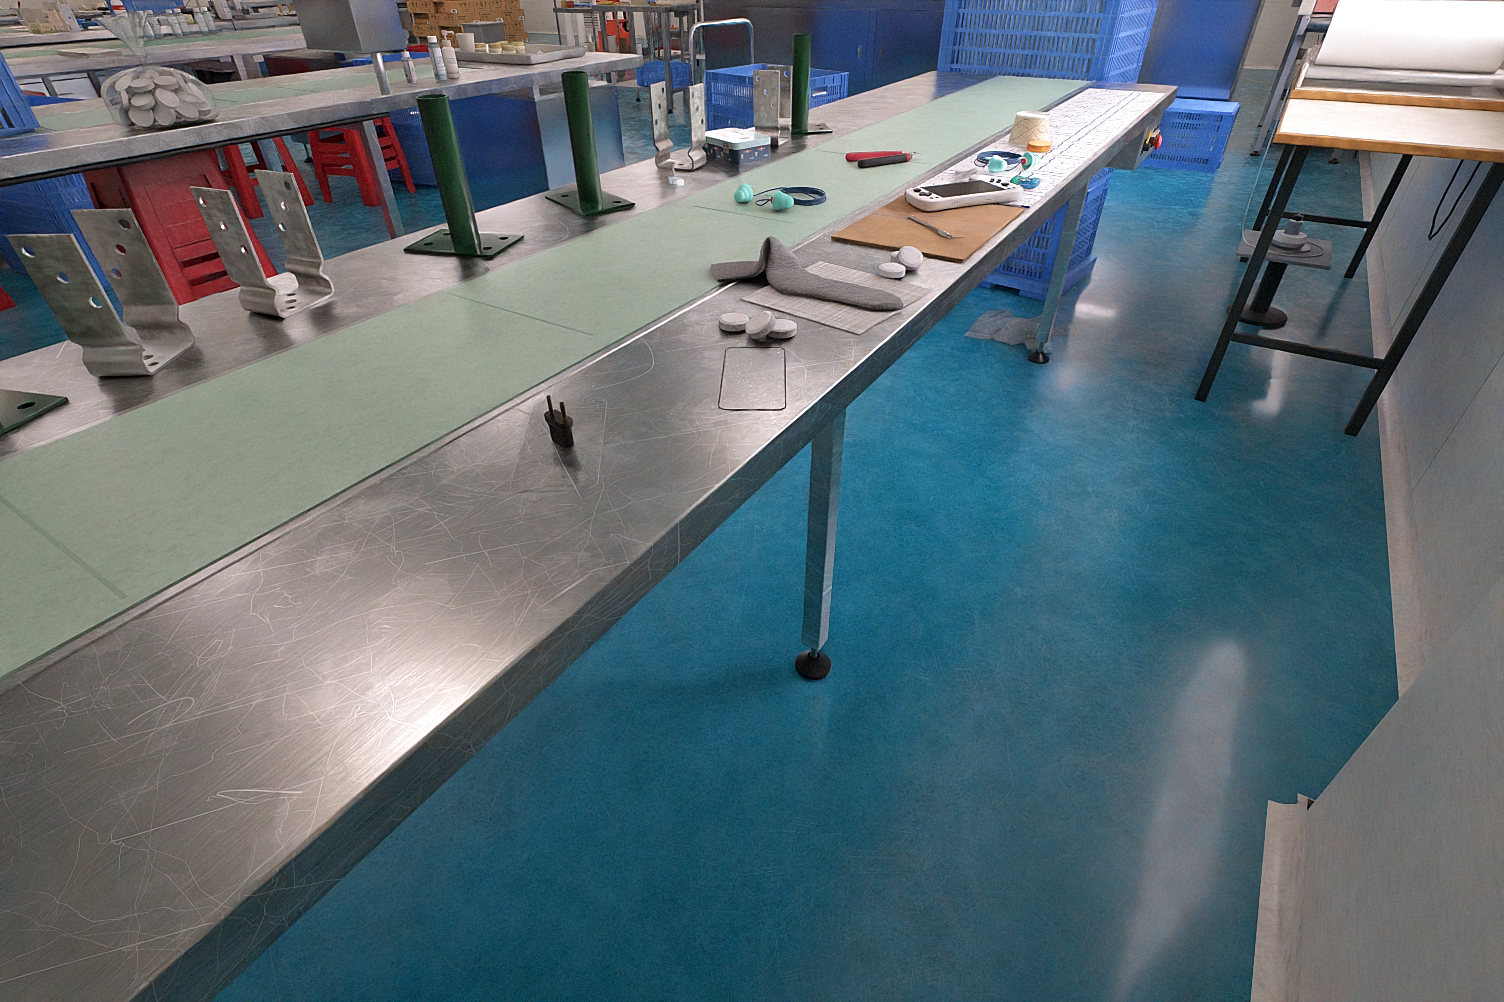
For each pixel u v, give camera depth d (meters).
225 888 0.351
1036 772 1.253
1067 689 1.393
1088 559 1.688
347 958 1.033
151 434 0.684
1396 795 0.895
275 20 5.577
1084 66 2.484
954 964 1.018
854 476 1.966
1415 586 1.574
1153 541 1.736
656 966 1.020
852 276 0.996
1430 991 0.695
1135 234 3.588
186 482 0.621
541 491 0.607
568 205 1.282
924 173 1.451
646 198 1.331
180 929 0.336
